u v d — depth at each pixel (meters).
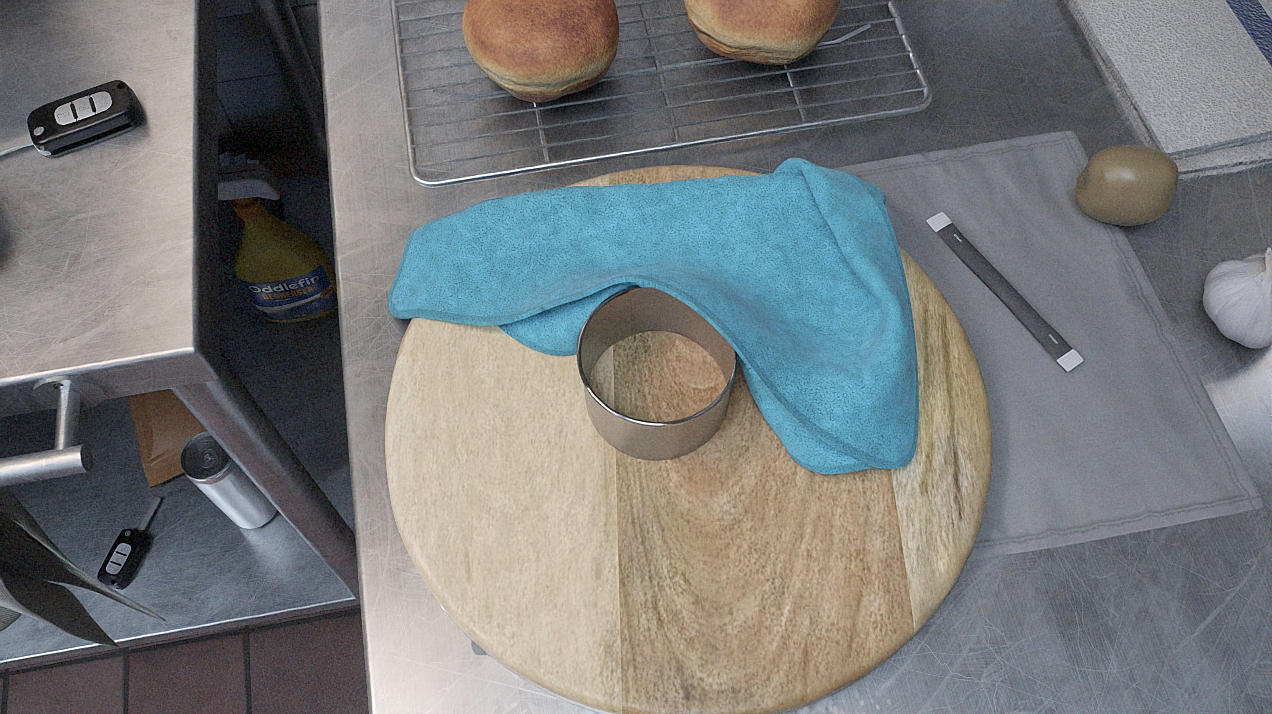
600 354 0.536
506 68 0.584
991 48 0.654
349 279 0.580
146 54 0.710
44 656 1.159
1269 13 0.648
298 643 1.386
